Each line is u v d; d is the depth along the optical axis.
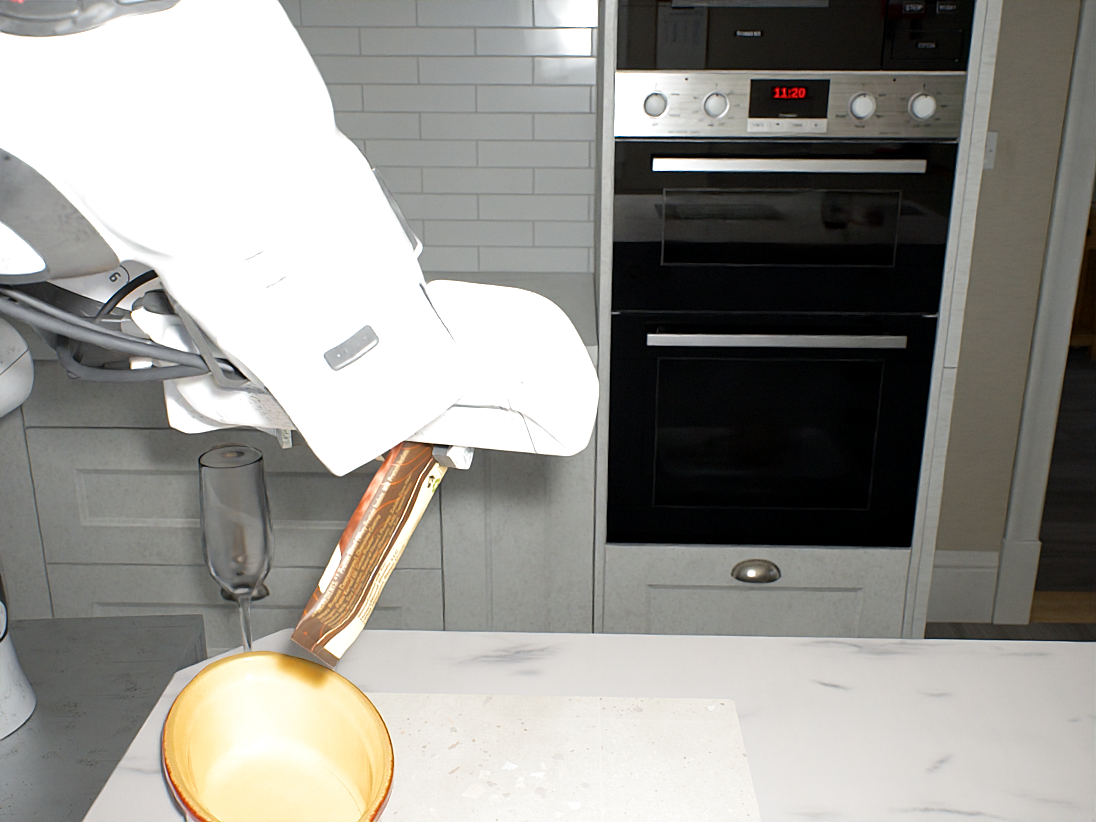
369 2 2.501
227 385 0.452
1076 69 2.491
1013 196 2.605
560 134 2.581
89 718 1.104
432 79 2.550
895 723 0.950
